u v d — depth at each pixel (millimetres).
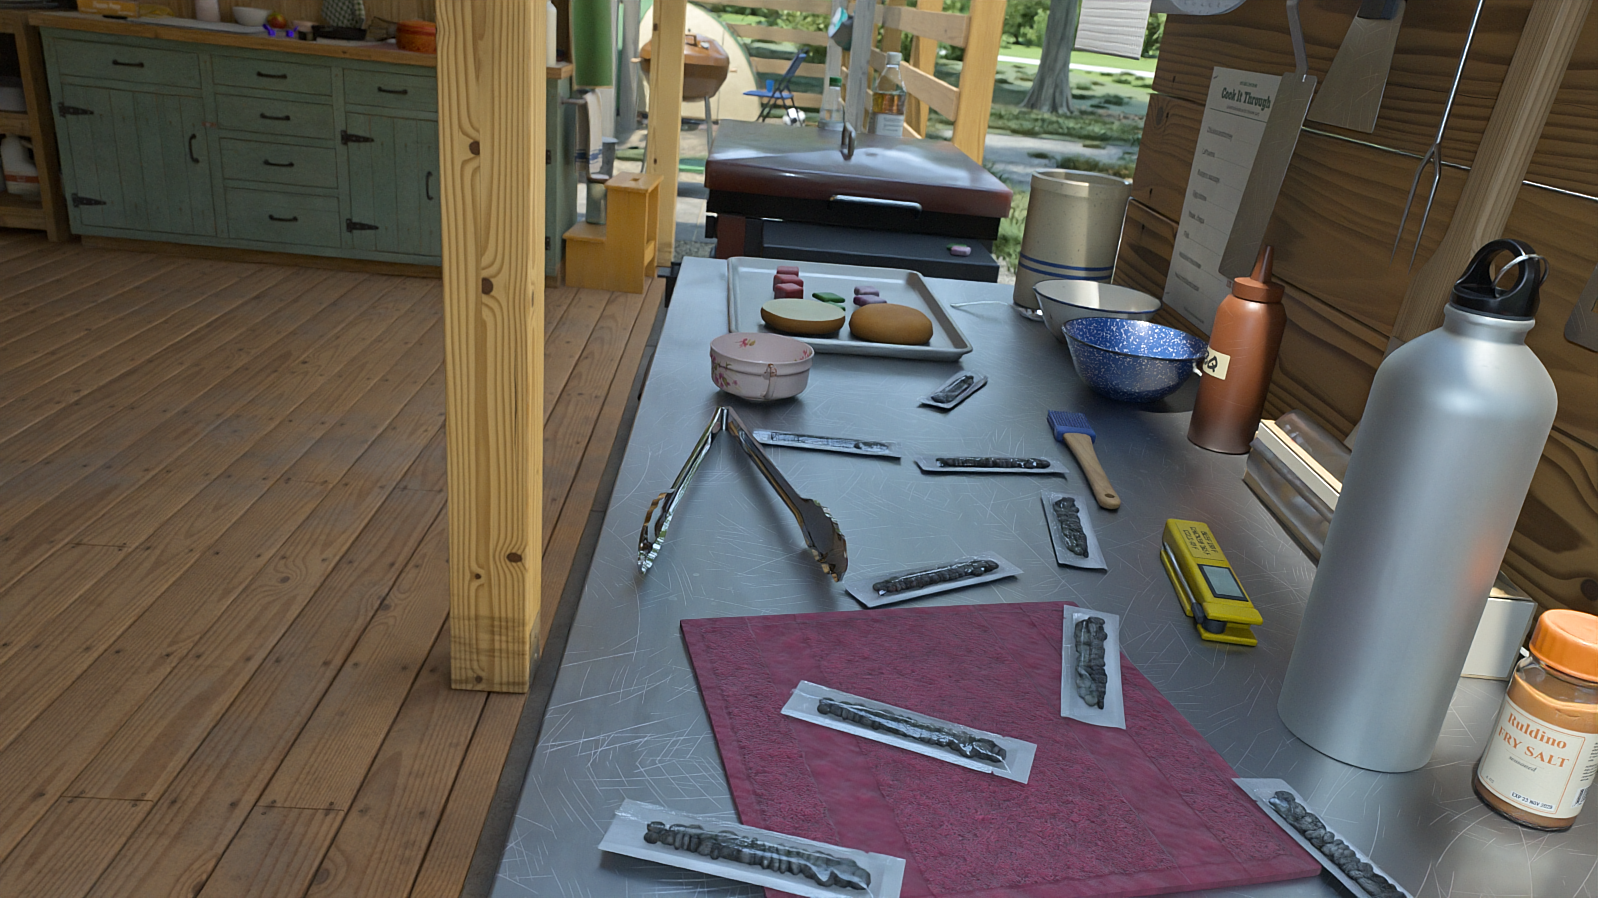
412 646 2259
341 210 4716
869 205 2076
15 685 2034
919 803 547
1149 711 640
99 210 4693
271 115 4570
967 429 1059
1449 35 891
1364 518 587
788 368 1053
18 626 2204
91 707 1996
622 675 631
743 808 531
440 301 4571
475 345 1882
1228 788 581
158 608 2305
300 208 4709
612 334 4372
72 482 2788
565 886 482
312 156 4633
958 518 870
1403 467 566
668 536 795
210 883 1649
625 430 3449
